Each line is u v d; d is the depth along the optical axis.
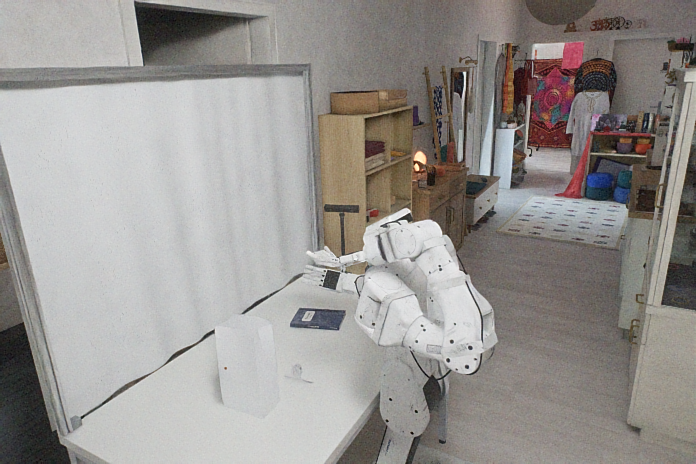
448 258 1.149
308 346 1.852
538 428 2.552
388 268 1.346
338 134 3.136
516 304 3.868
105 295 1.551
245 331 1.530
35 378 1.742
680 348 2.225
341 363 1.739
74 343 1.466
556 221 5.828
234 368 1.467
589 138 6.566
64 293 1.422
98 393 1.556
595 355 3.167
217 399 1.569
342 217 2.369
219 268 1.955
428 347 1.140
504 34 7.119
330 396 1.566
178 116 1.703
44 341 1.344
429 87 4.666
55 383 1.387
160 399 1.577
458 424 2.599
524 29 7.928
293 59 2.907
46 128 1.326
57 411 1.396
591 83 7.630
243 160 2.017
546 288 4.125
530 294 4.027
